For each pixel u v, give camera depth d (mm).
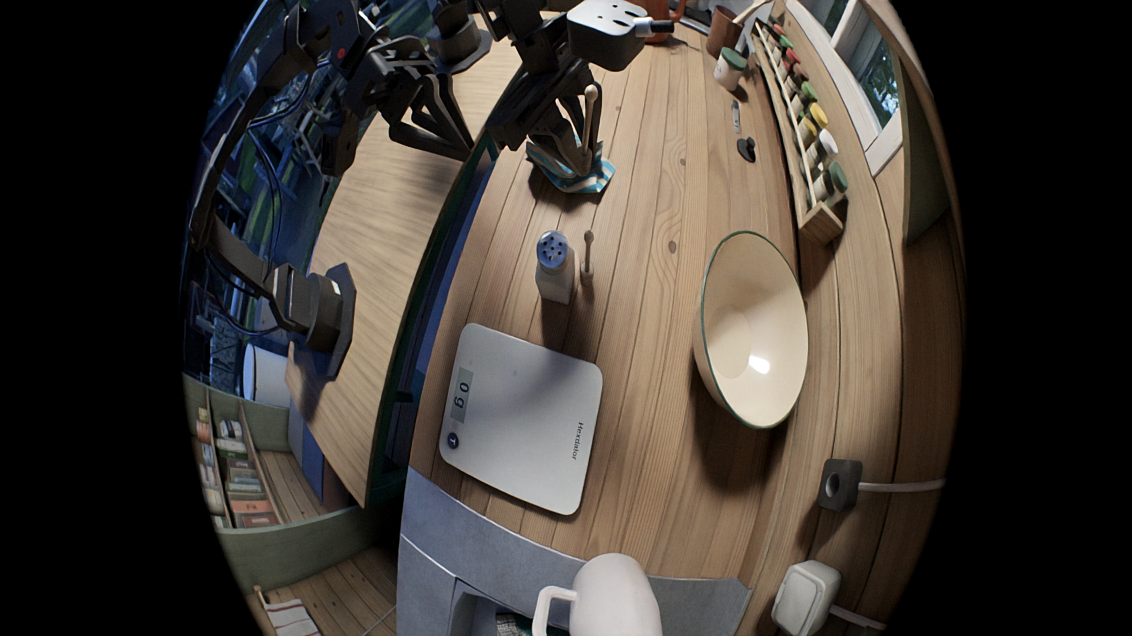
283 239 1553
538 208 412
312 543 393
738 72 436
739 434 329
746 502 303
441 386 355
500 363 343
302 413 344
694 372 352
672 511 311
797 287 274
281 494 459
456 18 449
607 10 121
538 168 430
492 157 1303
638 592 215
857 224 185
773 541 240
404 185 450
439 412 347
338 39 86
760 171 433
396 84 136
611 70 138
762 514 280
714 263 317
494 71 517
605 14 120
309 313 308
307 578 296
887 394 105
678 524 306
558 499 305
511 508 318
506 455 318
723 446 327
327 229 445
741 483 312
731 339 351
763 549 248
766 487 295
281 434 678
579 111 259
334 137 138
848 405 176
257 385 579
